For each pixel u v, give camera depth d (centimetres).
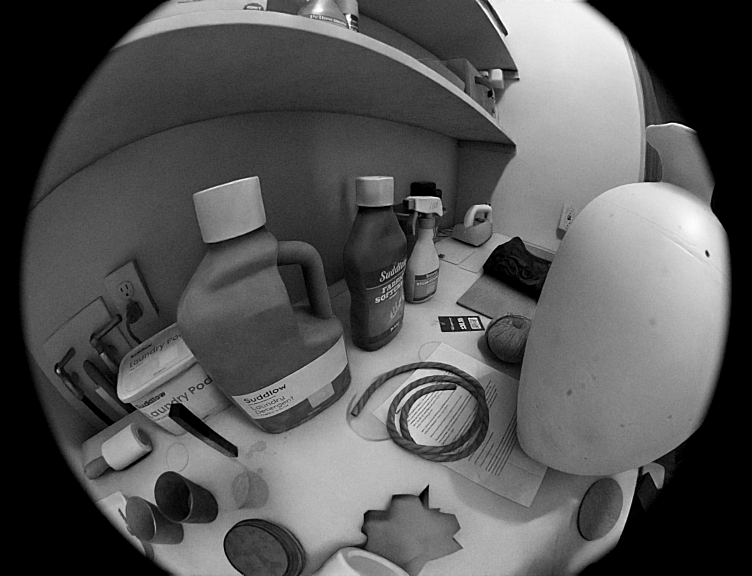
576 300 9.1
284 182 39.1
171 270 27.7
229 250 13.5
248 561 5.4
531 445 13.1
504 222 86.4
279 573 5.1
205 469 15.4
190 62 6.3
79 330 11.6
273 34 7.5
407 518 12.2
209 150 25.3
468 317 41.9
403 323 41.6
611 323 6.2
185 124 19.2
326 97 27.5
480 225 73.8
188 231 28.3
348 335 39.3
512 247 51.3
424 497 14.8
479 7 15.6
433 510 13.0
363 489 17.0
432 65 20.4
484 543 8.9
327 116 38.6
